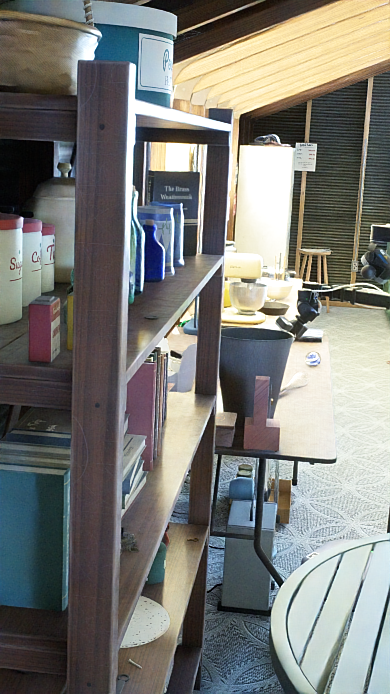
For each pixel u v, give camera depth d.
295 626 1.815
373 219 9.433
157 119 1.350
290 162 7.664
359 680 1.641
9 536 1.336
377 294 3.120
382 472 4.714
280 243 7.824
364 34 4.937
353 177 9.367
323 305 9.602
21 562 1.343
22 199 2.268
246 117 8.656
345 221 9.470
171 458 2.025
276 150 7.657
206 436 2.579
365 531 3.975
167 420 2.298
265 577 3.165
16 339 1.353
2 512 1.329
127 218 1.109
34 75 1.173
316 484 4.500
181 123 1.573
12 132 1.127
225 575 3.182
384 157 9.283
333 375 6.673
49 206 1.826
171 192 2.330
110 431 1.157
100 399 1.150
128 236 1.123
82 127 1.077
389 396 6.179
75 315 1.129
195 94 5.115
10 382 1.201
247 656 2.960
